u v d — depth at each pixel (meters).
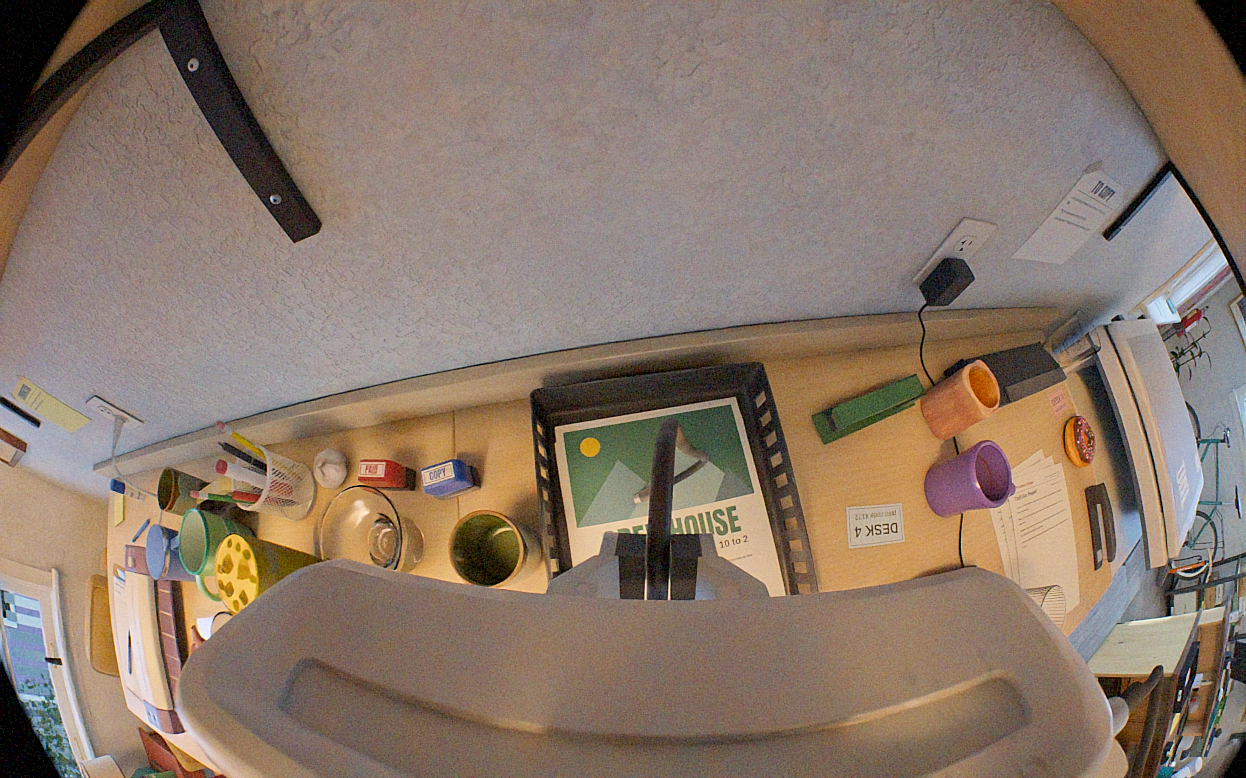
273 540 0.381
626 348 0.424
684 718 0.052
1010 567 0.402
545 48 0.141
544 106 0.174
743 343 0.443
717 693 0.057
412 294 0.288
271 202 0.150
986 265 0.375
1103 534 0.385
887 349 0.525
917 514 0.435
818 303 0.422
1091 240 0.308
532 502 0.429
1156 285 0.458
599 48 0.146
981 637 0.055
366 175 0.177
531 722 0.050
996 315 0.486
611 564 0.114
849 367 0.509
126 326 0.151
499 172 0.208
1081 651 0.997
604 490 0.429
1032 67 0.116
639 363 0.444
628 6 0.126
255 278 0.205
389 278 0.263
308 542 0.387
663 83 0.172
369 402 0.394
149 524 0.339
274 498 0.343
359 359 0.347
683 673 0.062
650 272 0.332
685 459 0.445
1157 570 1.088
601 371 0.445
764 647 0.067
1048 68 0.109
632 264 0.318
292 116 0.119
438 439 0.450
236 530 0.337
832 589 0.402
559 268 0.305
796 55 0.155
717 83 0.174
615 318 0.388
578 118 0.186
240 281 0.199
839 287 0.396
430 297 0.298
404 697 0.051
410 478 0.413
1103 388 0.585
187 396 0.286
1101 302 0.532
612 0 0.121
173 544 0.272
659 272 0.334
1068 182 0.217
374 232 0.219
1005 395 0.422
